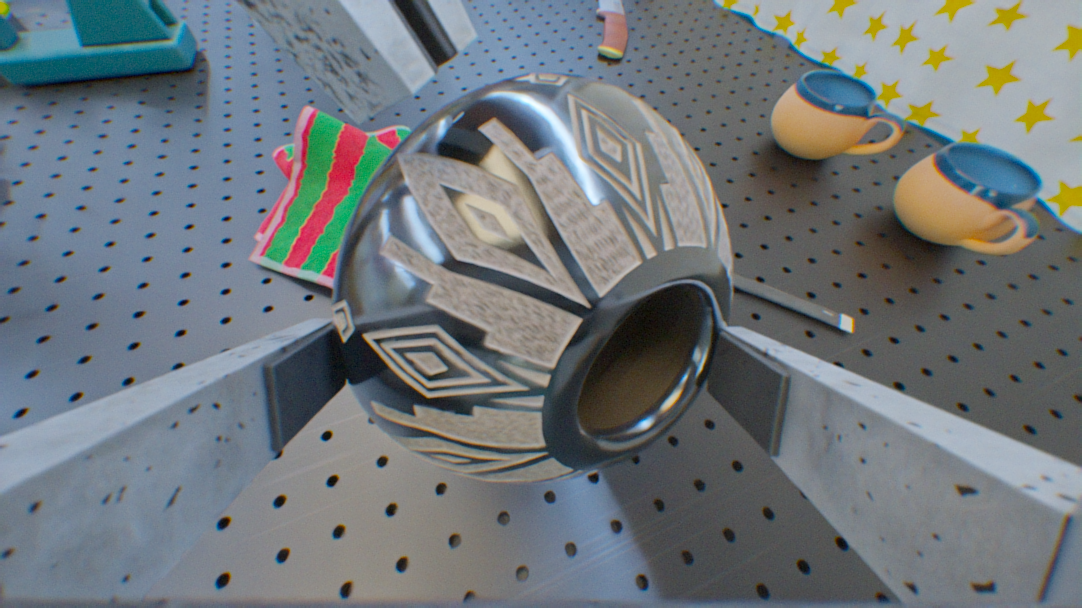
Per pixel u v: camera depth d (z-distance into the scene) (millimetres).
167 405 60
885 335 283
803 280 308
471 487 217
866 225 346
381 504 211
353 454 224
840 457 71
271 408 83
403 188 85
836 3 478
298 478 216
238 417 75
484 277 79
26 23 495
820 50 510
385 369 90
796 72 499
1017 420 251
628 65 492
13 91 411
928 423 60
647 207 86
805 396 80
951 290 308
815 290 303
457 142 85
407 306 83
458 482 218
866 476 66
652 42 531
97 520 50
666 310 164
